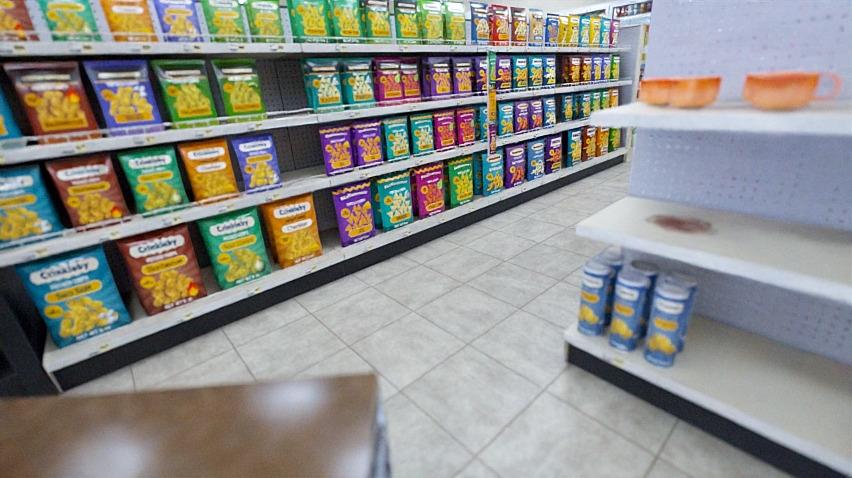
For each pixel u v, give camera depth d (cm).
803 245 85.1
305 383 63.1
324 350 140.3
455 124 234.1
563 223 243.9
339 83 174.0
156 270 139.2
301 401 59.5
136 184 131.2
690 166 111.3
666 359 100.3
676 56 106.0
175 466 50.2
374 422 56.9
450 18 212.4
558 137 305.8
